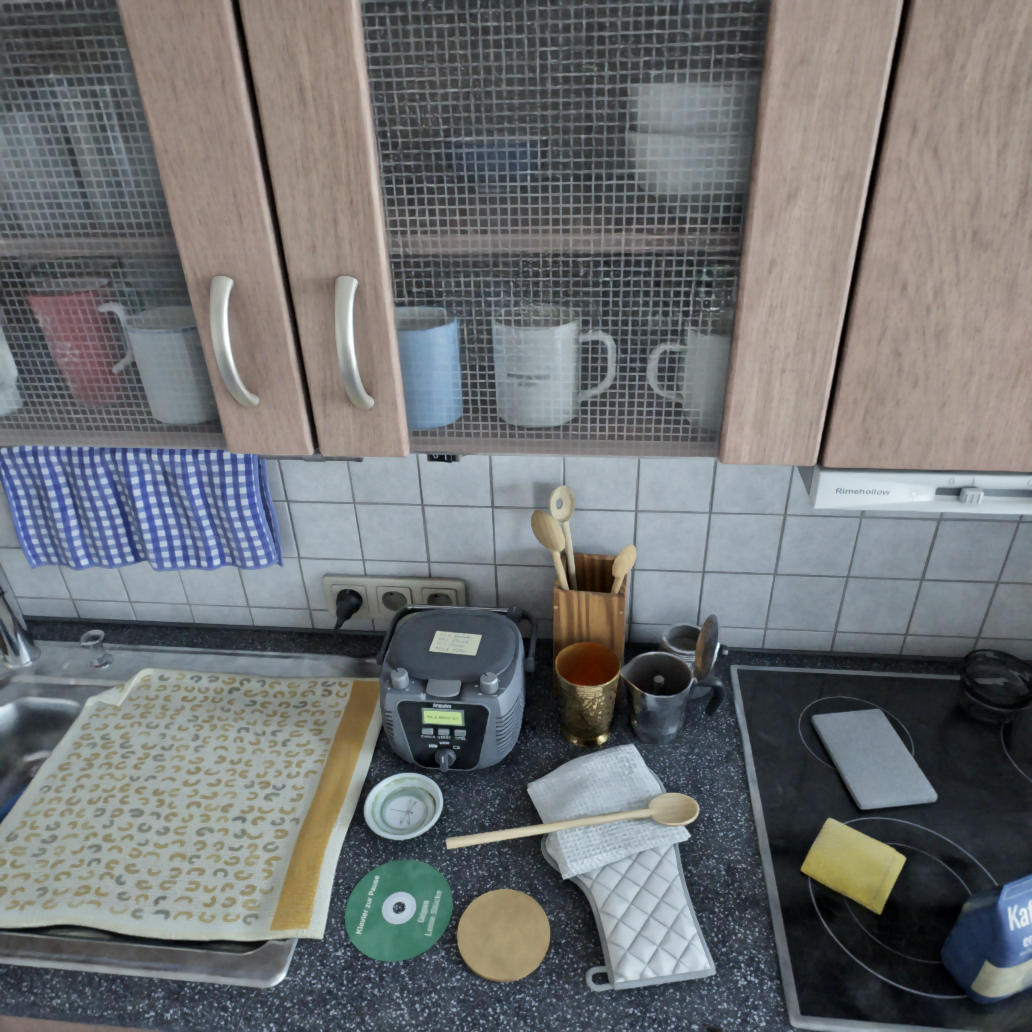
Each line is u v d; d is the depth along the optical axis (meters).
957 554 1.114
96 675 1.237
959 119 0.551
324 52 0.569
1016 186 0.569
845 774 1.020
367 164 0.606
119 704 1.177
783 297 0.626
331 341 0.685
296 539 1.219
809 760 1.053
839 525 1.109
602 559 1.132
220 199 0.631
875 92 0.548
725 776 1.041
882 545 1.119
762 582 1.173
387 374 0.695
